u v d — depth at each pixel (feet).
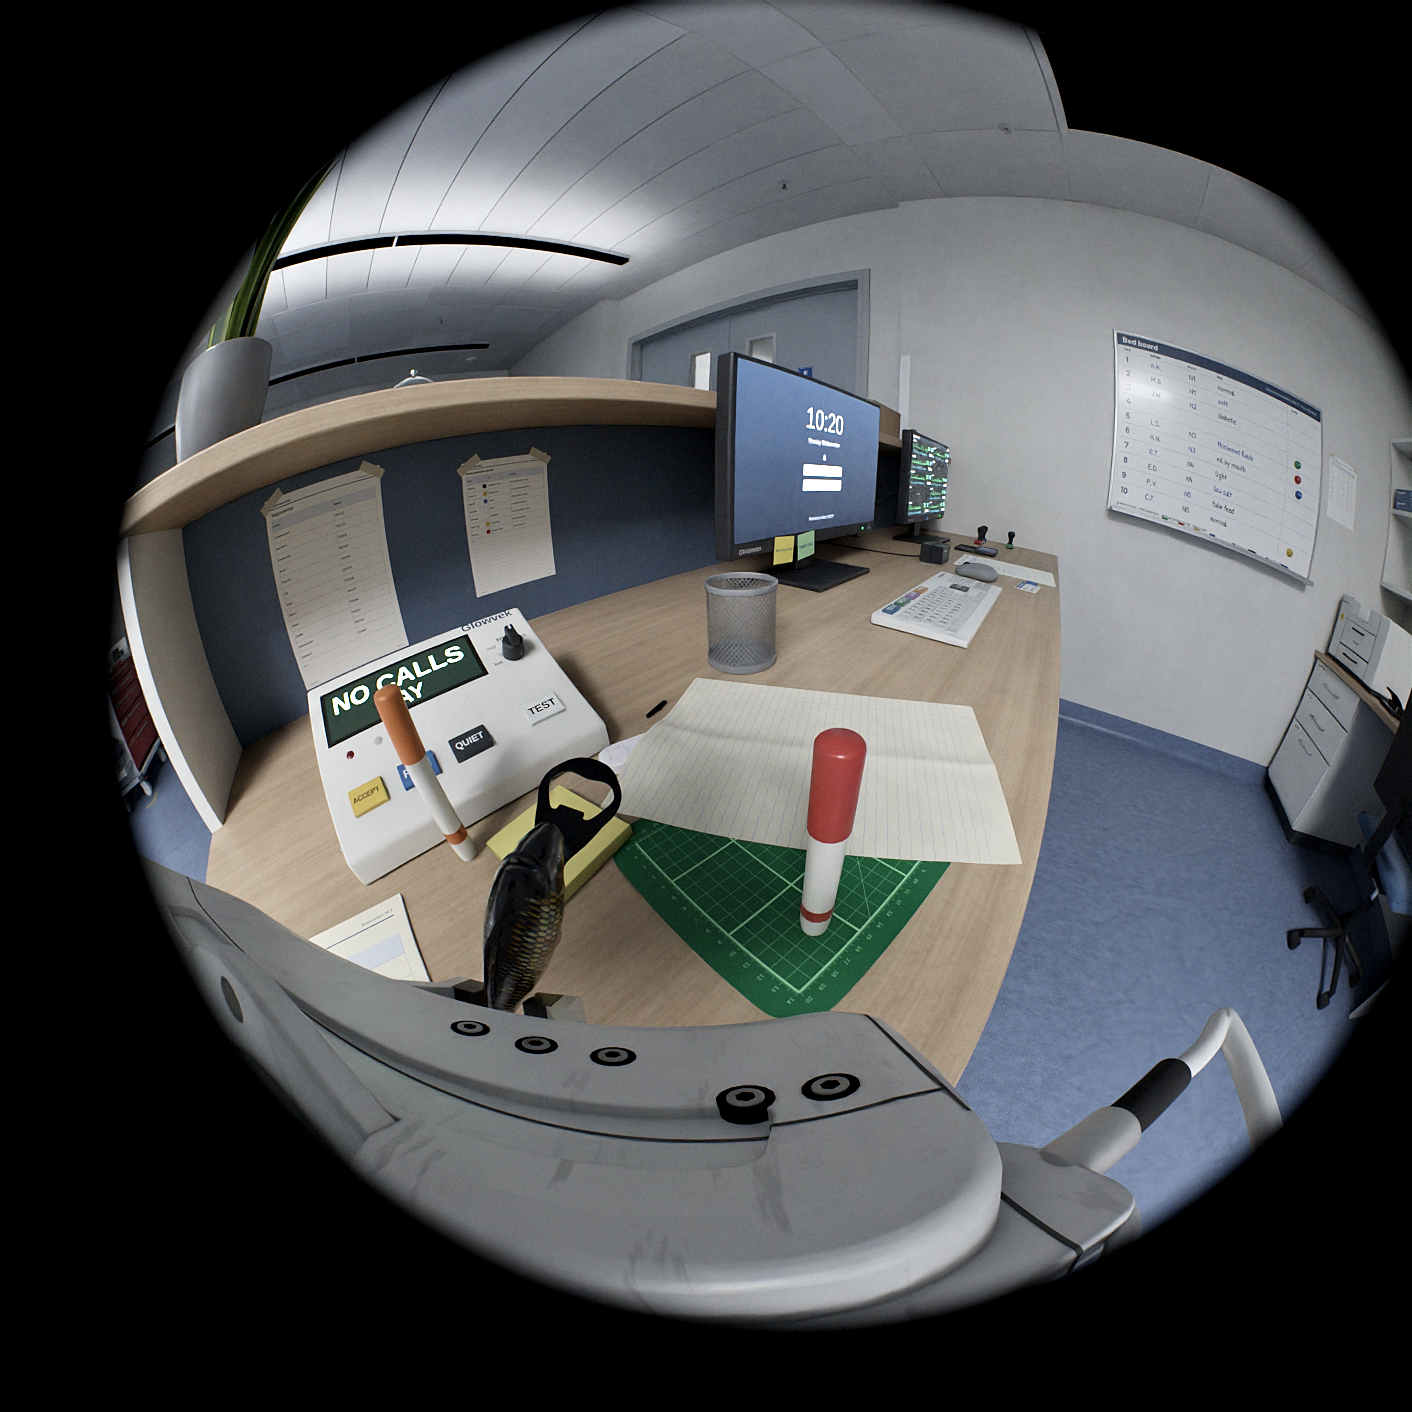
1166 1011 1.461
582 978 0.500
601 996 0.477
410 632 1.429
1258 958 1.328
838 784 0.447
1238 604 3.423
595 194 3.011
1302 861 1.937
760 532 2.233
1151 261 2.155
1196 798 3.658
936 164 2.475
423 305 4.291
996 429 4.837
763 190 3.616
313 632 0.966
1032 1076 1.439
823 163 2.842
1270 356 1.625
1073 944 2.400
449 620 1.604
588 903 0.647
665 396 1.547
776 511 2.294
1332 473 1.577
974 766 1.055
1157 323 2.687
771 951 0.595
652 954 0.572
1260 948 1.407
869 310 5.115
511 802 0.854
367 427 0.677
